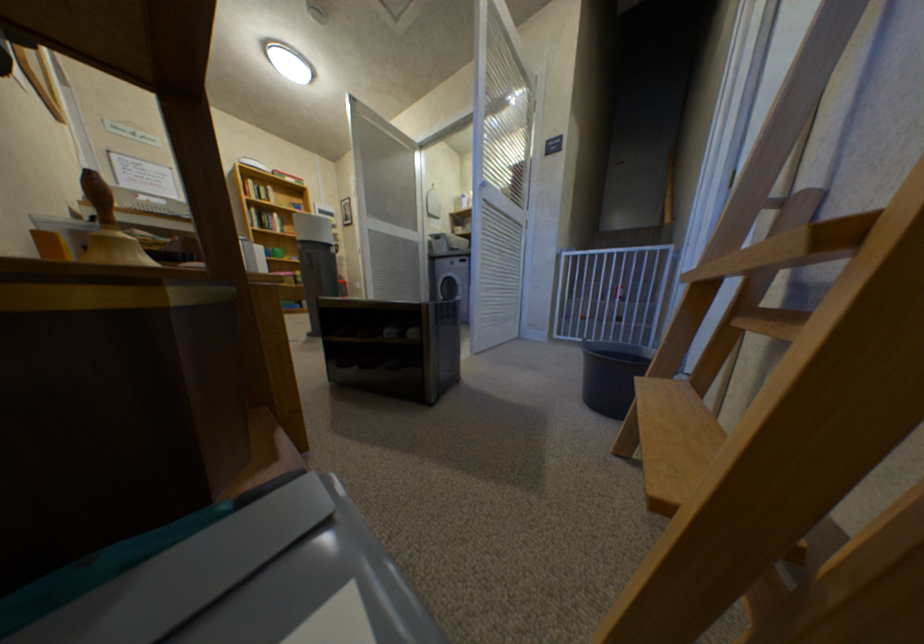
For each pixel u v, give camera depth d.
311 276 1.621
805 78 0.311
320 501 0.137
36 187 0.753
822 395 0.120
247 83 2.029
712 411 0.508
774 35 0.826
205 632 0.088
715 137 0.979
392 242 2.157
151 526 0.180
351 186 3.096
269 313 0.437
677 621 0.185
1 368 0.121
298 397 0.500
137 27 0.204
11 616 0.112
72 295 0.133
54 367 0.133
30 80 0.982
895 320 0.104
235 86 2.065
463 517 0.389
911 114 0.228
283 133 2.685
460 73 1.834
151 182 2.094
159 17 0.192
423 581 0.302
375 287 2.080
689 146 1.572
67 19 0.199
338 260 3.535
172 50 0.219
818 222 0.124
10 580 0.141
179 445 0.185
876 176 0.251
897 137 0.237
